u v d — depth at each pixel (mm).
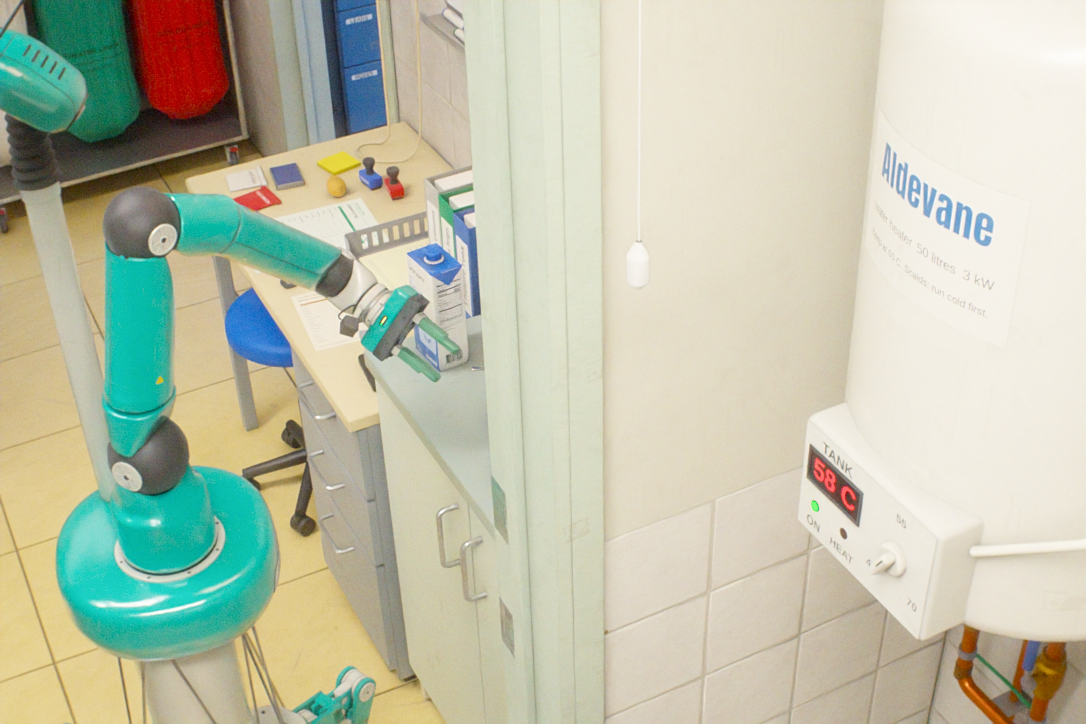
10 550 3507
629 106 1383
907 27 1182
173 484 2159
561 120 1339
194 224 1976
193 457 3783
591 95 1340
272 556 2287
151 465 2110
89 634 2207
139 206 1911
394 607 2984
